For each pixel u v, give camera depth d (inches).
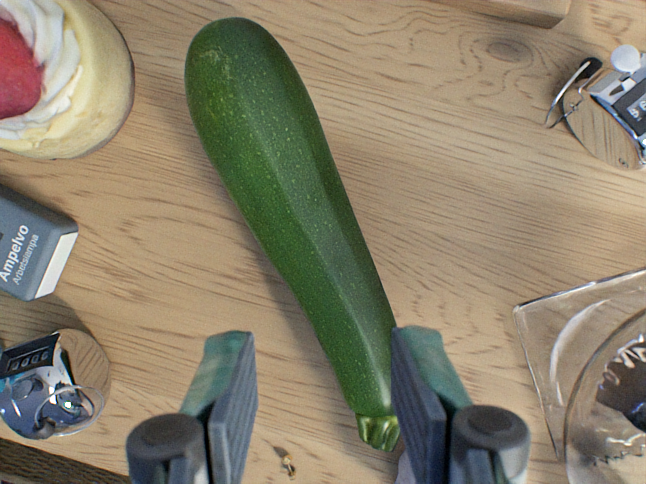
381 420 9.61
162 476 3.83
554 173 10.00
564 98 9.14
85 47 8.98
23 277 10.24
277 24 10.08
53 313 11.23
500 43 9.78
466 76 9.91
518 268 10.28
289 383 10.98
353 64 10.05
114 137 10.63
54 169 10.82
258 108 8.26
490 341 10.51
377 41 9.96
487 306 10.43
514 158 10.03
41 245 10.13
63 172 10.81
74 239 10.75
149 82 10.43
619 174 9.90
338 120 10.21
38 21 8.48
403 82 10.02
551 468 10.74
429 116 10.06
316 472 11.19
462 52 9.86
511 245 10.24
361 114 10.16
